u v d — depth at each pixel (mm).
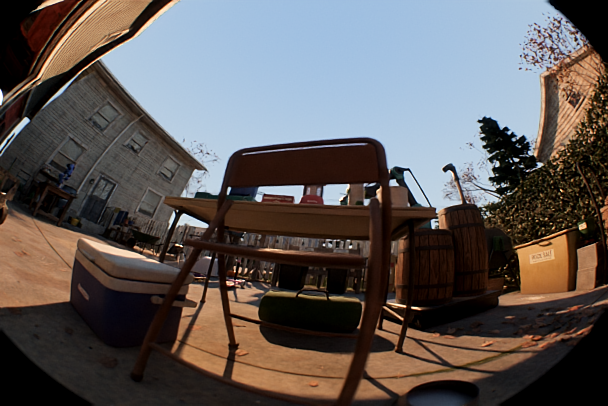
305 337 630
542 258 687
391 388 170
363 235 1146
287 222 1007
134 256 532
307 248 3457
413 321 699
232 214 993
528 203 1355
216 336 508
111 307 258
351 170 452
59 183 2186
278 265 2816
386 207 390
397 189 816
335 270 2526
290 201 862
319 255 266
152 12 1376
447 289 795
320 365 353
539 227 1153
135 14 1144
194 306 486
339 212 711
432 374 190
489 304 681
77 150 4073
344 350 478
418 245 1019
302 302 817
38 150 2575
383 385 193
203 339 450
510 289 1082
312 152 503
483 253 942
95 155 4741
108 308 252
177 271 497
